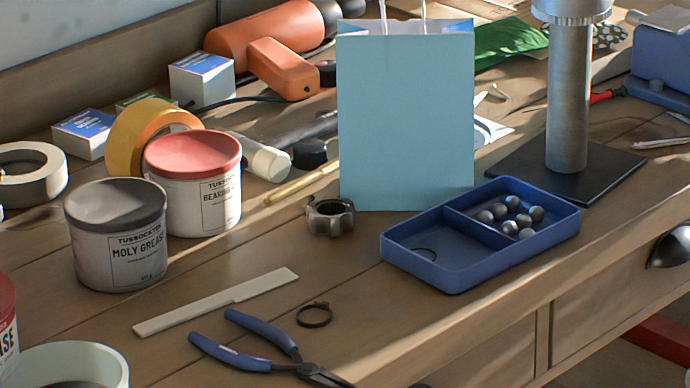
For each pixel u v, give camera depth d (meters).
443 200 1.881
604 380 3.152
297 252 1.814
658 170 1.957
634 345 3.253
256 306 1.719
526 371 1.913
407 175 1.871
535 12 1.859
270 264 1.793
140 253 1.733
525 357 1.901
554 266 1.777
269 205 1.905
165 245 1.769
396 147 1.857
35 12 2.060
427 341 1.658
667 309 3.364
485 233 1.801
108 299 1.740
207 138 1.877
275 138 2.001
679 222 1.933
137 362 1.635
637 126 2.065
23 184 1.905
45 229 1.876
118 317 1.708
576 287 1.930
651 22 2.114
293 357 1.622
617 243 1.851
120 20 2.160
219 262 1.800
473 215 1.867
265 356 1.637
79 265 1.755
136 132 1.868
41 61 2.068
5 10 2.028
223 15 2.253
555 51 1.878
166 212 1.841
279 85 2.118
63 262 1.810
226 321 1.696
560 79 1.889
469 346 1.713
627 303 2.023
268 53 2.158
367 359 1.627
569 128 1.914
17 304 1.737
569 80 1.885
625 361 3.205
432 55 1.812
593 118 2.085
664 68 2.113
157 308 1.721
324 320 1.692
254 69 2.177
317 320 1.692
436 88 1.827
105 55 2.131
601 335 2.011
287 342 1.635
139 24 2.165
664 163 1.973
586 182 1.919
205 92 2.122
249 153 1.959
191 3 2.224
